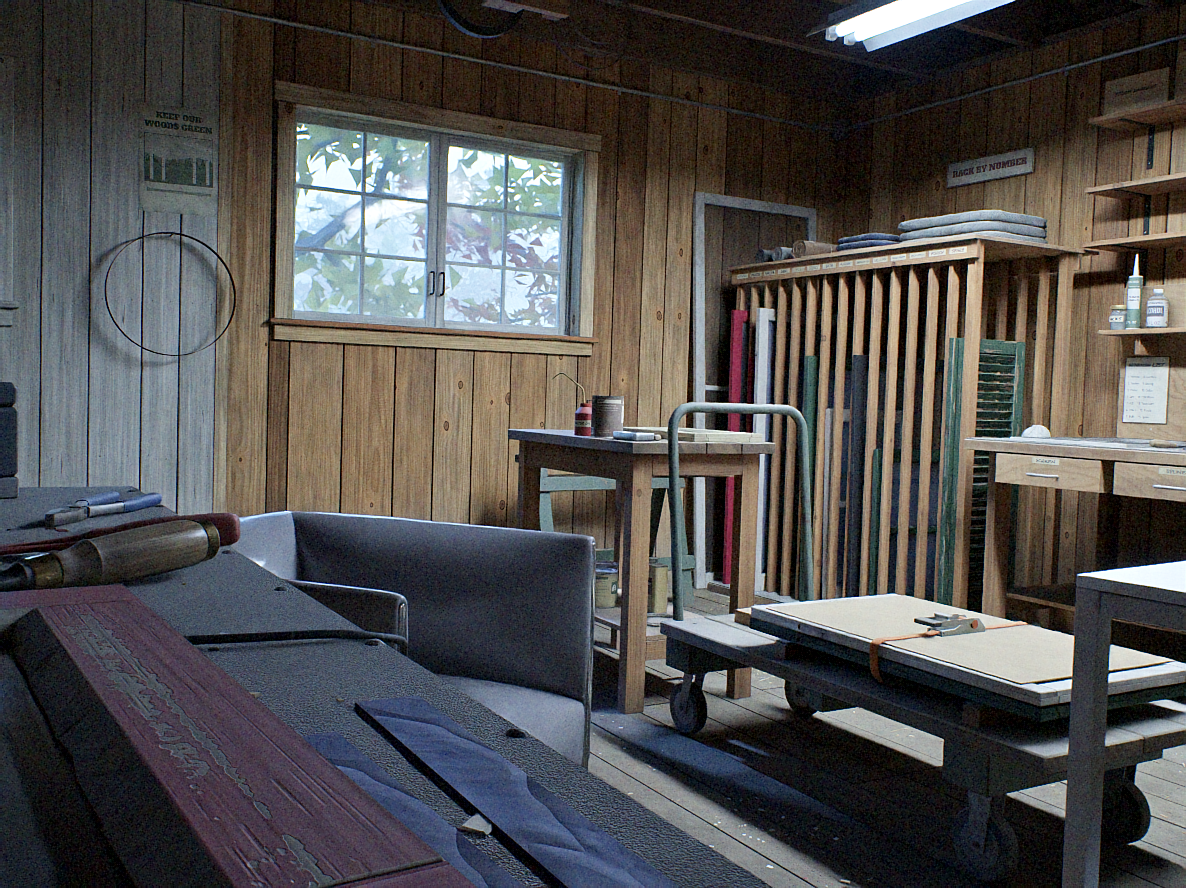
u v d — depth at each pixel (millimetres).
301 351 4675
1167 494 3458
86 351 4257
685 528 5734
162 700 281
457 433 5056
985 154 5231
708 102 5663
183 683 297
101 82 4234
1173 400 4319
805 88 5860
